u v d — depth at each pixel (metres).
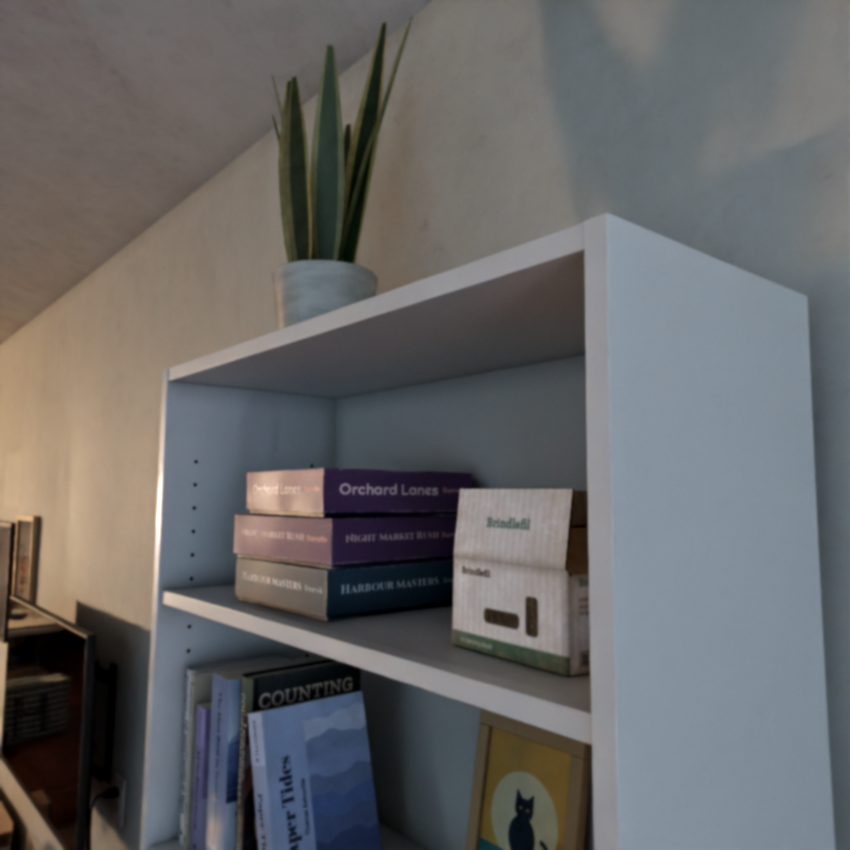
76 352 2.560
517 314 0.608
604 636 0.415
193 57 1.250
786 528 0.558
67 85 1.342
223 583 1.014
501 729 0.815
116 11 1.136
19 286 2.644
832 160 0.639
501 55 0.975
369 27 1.165
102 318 2.342
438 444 0.956
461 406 0.927
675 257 0.480
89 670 1.729
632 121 0.804
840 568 0.612
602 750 0.411
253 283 1.512
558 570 0.520
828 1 0.653
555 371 0.810
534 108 0.921
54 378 2.780
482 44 1.006
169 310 1.881
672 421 0.464
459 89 1.038
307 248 0.924
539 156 0.909
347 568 0.740
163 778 0.944
